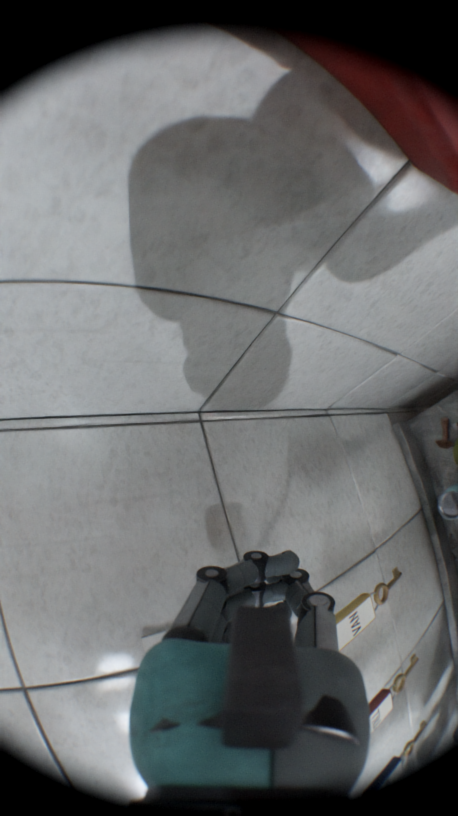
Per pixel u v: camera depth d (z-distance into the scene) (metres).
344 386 0.318
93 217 0.079
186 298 0.138
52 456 0.187
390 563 0.304
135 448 0.225
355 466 0.354
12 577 0.130
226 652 0.060
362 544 0.295
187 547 0.206
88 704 0.106
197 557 0.206
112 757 0.085
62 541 0.162
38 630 0.121
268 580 0.148
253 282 0.139
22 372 0.142
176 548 0.202
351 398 0.369
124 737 0.100
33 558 0.145
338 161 0.075
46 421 0.195
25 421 0.186
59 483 0.181
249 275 0.133
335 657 0.059
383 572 0.291
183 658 0.057
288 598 0.124
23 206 0.061
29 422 0.187
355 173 0.080
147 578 0.179
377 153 0.069
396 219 0.106
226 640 0.113
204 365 0.202
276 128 0.061
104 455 0.209
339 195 0.092
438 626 0.294
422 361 0.314
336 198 0.094
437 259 0.137
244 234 0.108
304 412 0.351
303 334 0.198
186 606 0.092
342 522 0.296
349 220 0.106
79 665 0.121
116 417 0.229
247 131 0.061
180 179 0.076
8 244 0.071
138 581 0.175
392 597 0.278
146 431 0.237
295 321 0.182
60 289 0.104
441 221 0.104
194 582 0.194
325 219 0.105
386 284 0.158
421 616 0.286
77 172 0.059
